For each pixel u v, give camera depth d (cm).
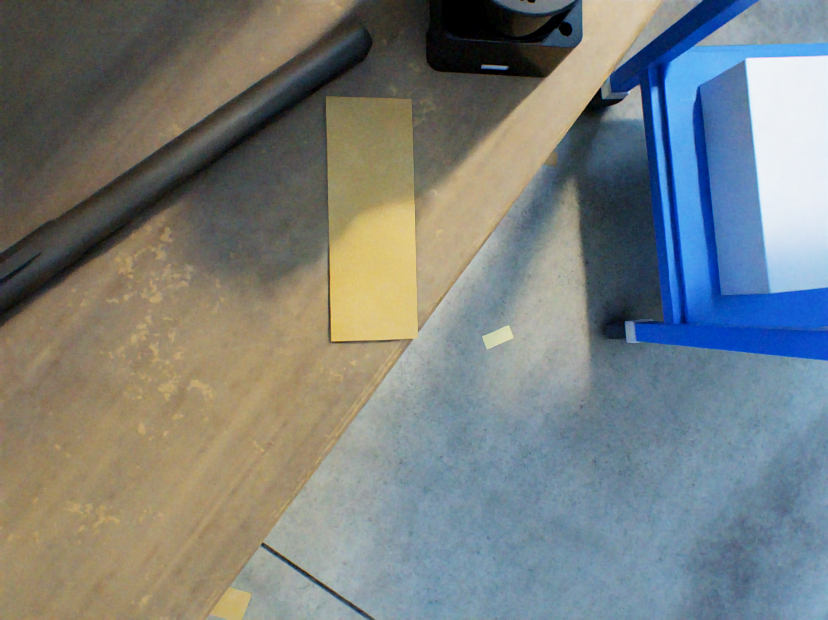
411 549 103.2
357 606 101.4
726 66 91.3
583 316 109.7
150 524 15.9
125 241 16.0
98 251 15.8
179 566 16.0
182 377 16.1
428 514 103.9
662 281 92.4
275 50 16.8
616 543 109.7
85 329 15.7
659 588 111.0
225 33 16.5
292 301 16.7
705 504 113.0
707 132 89.4
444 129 17.5
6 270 14.3
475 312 106.2
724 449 114.0
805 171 81.6
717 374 114.1
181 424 16.1
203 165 15.7
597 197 110.7
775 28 118.1
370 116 17.1
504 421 106.6
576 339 109.3
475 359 106.0
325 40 16.0
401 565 102.9
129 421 15.9
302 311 16.7
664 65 89.5
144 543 15.9
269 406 16.5
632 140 112.2
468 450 105.4
